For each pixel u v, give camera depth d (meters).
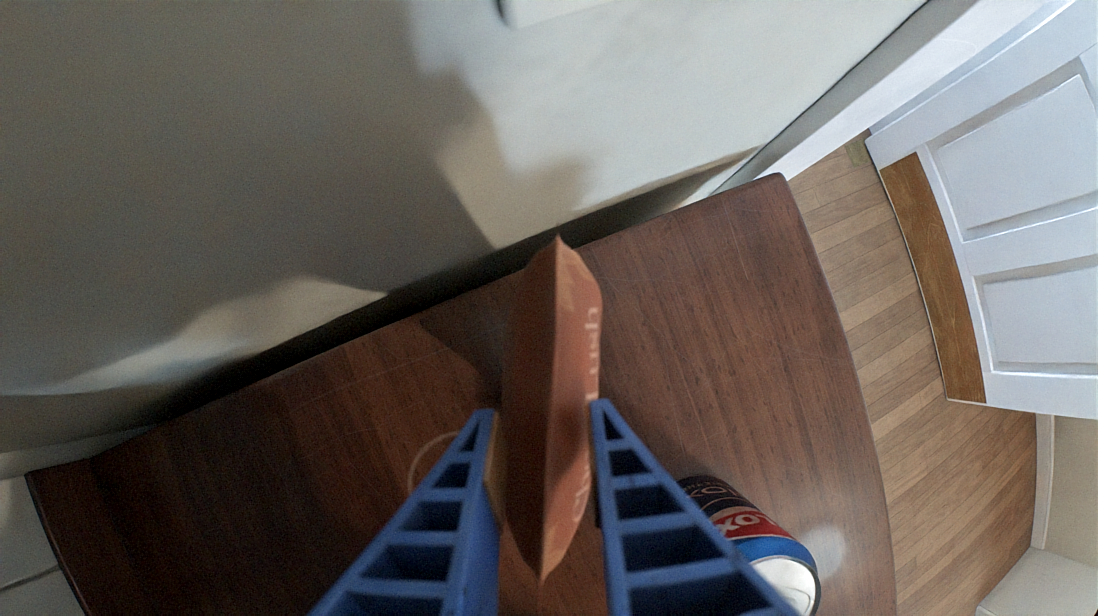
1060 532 0.893
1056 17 0.326
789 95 0.205
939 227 1.014
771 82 0.179
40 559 0.166
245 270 0.157
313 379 0.286
